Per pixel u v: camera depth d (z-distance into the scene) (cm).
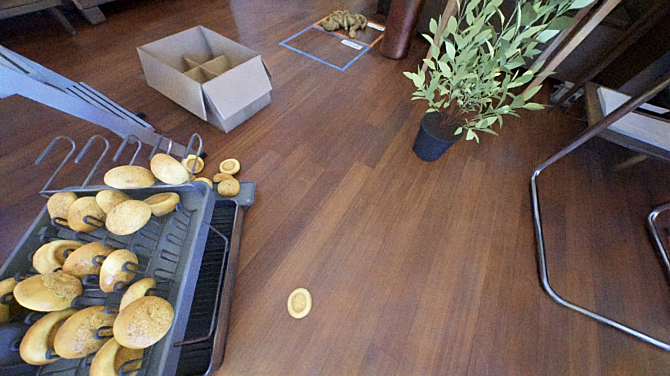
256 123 102.2
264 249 71.1
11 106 94.7
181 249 45.5
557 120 125.1
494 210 87.4
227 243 60.4
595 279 75.4
